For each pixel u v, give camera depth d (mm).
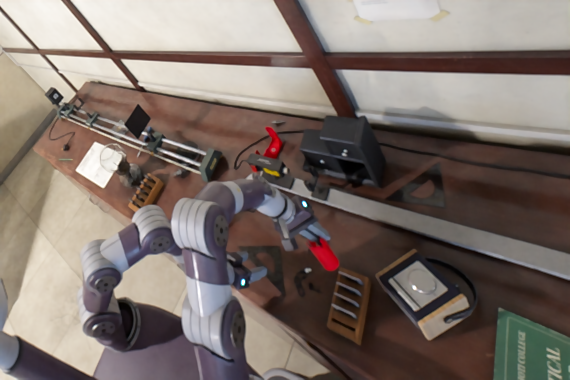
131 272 2003
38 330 2048
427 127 930
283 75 1197
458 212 737
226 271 532
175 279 1805
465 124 824
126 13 1611
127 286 1944
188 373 636
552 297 541
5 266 2716
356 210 875
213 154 1305
